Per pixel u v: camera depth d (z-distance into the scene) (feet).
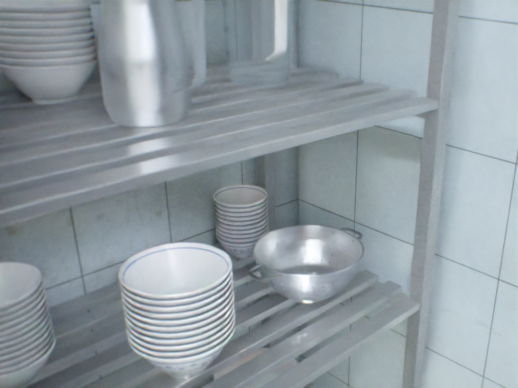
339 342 3.422
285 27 3.103
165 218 4.111
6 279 2.927
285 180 4.924
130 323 2.829
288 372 3.153
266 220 4.266
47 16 2.577
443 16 3.152
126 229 3.896
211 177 4.318
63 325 3.418
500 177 3.766
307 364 3.223
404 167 4.249
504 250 3.904
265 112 2.917
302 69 3.968
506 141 3.665
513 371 4.143
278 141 2.463
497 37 3.505
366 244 4.728
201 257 3.145
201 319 2.815
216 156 2.238
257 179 4.608
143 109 2.477
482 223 3.955
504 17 3.440
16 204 1.734
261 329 3.498
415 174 4.203
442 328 4.460
